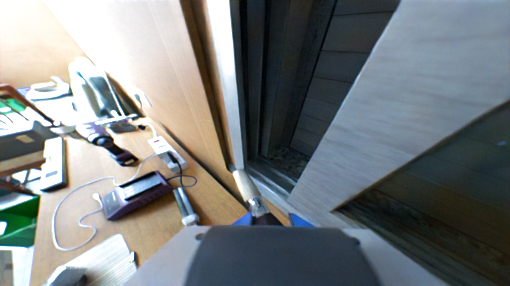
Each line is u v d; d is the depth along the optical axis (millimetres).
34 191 1222
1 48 2313
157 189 420
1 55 2349
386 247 74
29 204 971
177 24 155
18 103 2545
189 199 439
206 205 423
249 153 315
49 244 345
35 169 1292
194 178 498
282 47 167
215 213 404
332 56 213
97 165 554
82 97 1342
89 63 1834
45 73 2718
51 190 460
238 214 402
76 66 2055
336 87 234
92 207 419
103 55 930
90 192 459
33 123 993
